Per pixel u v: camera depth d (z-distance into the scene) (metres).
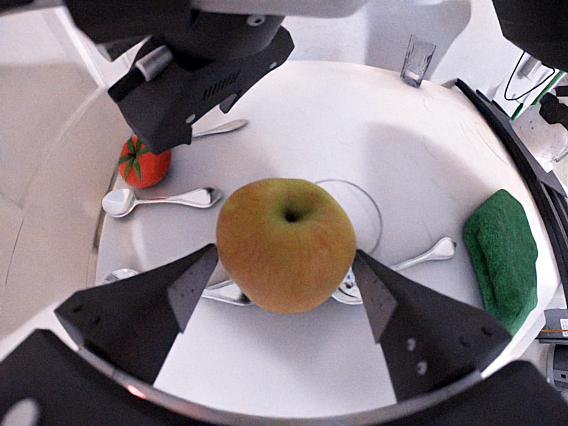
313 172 0.169
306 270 0.066
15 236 0.077
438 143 0.190
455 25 0.168
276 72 0.267
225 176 0.172
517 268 0.078
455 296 0.112
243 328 0.119
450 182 0.162
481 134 0.215
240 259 0.073
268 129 0.196
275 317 0.122
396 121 0.204
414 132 0.196
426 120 0.212
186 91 0.060
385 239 0.140
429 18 0.183
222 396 0.095
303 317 0.121
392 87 0.253
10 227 0.071
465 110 0.253
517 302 0.061
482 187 0.159
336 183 0.163
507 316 0.067
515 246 0.089
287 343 0.113
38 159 0.112
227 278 0.134
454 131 0.207
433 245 0.134
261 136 0.192
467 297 0.109
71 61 0.112
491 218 0.102
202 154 0.186
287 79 0.252
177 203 0.163
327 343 0.112
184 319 0.060
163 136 0.079
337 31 0.282
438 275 0.123
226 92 0.092
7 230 0.066
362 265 0.080
